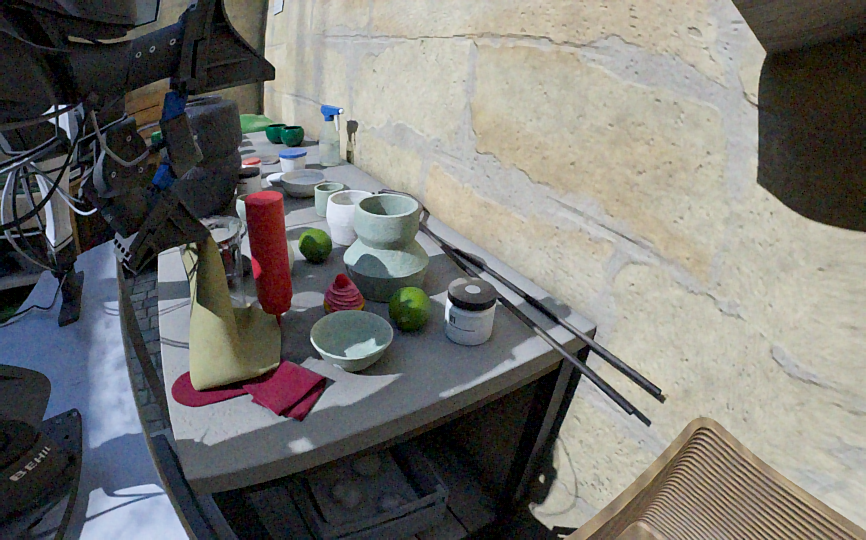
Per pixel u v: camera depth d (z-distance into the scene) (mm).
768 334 383
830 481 321
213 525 806
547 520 880
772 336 374
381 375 555
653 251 559
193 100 909
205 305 476
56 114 203
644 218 562
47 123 357
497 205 840
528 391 867
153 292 2116
